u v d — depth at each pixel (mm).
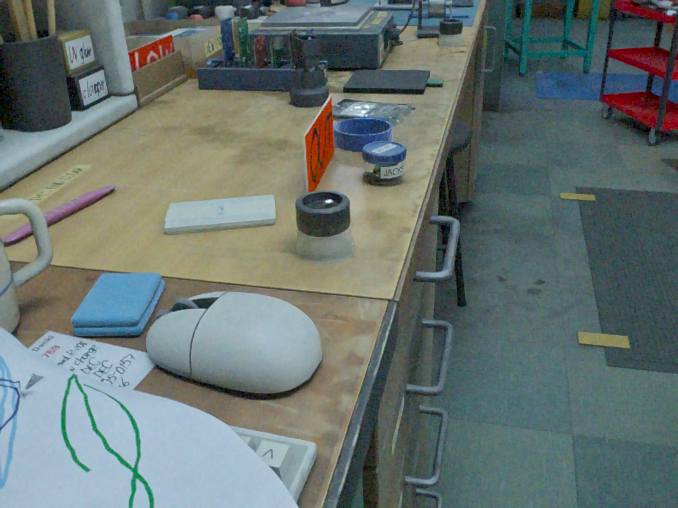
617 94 3130
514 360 1560
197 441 297
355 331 398
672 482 1218
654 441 1312
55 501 268
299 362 347
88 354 386
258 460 286
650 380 1475
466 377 1512
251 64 932
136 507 265
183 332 355
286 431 326
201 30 1067
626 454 1285
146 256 492
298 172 629
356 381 357
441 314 1741
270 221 528
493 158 2726
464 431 1361
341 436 321
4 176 614
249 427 329
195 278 460
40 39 658
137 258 489
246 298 367
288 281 452
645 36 4838
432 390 662
